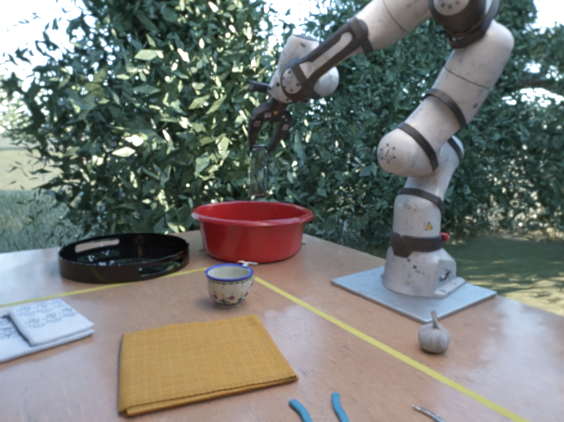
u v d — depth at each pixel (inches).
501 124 207.98
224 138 110.69
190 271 43.64
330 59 36.59
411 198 37.00
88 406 21.42
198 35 108.37
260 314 33.36
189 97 114.53
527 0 198.44
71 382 23.46
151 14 115.61
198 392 22.00
